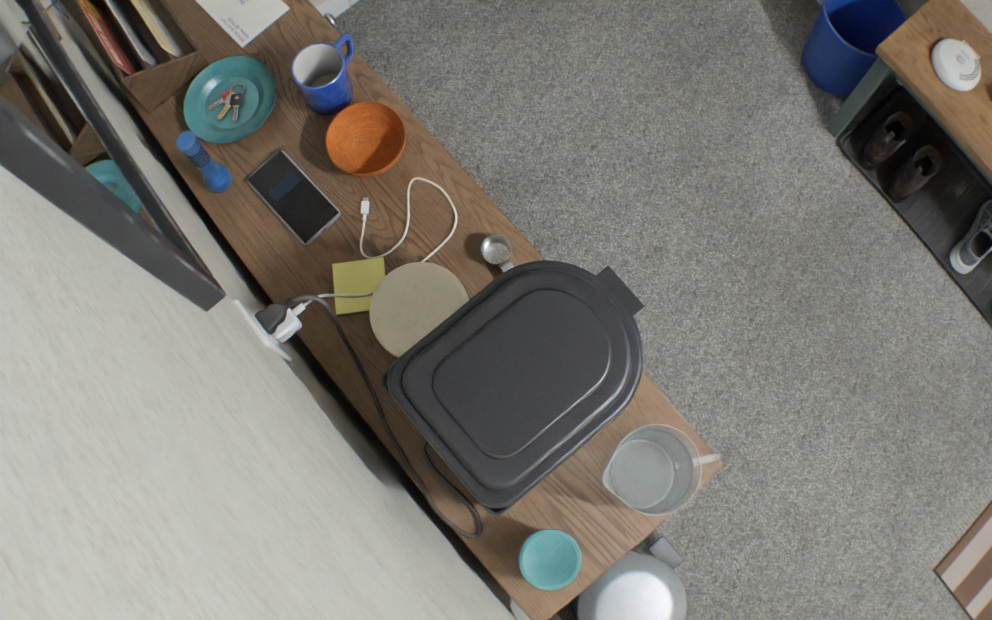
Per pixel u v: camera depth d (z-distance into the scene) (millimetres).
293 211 1211
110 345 360
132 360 379
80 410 270
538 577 1008
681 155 2116
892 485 1897
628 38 2204
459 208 1218
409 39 2211
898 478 1900
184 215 1074
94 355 328
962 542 1847
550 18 2222
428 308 1043
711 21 2218
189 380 462
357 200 1223
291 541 410
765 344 1991
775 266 2040
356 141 1235
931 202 2075
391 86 2176
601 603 1569
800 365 1977
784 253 2048
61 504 206
